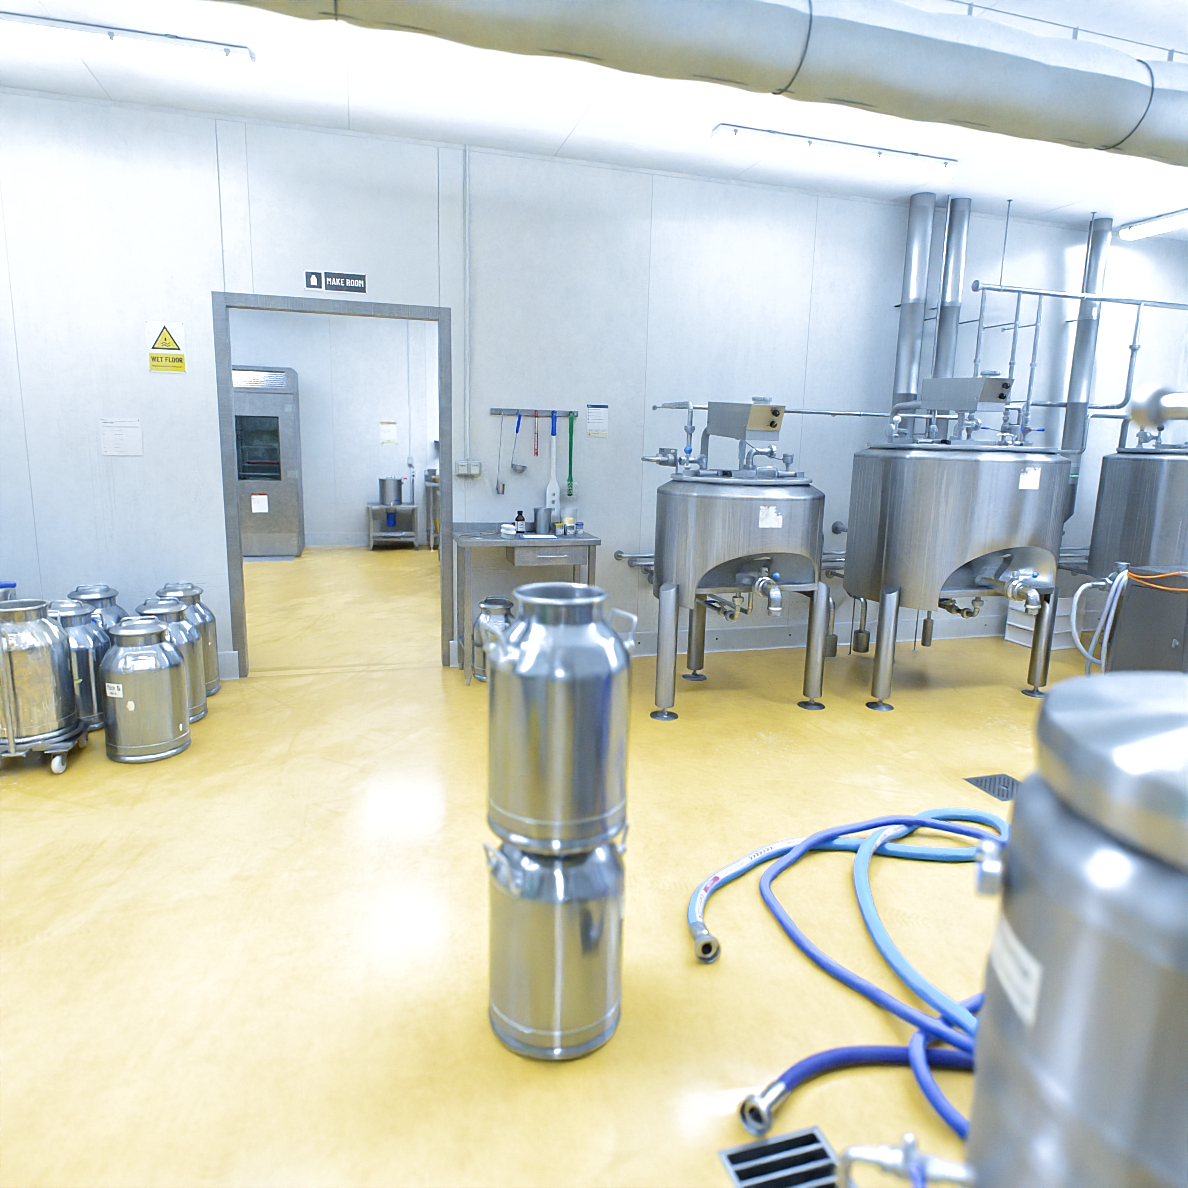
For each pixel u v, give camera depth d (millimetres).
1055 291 5685
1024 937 1014
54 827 3013
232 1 2295
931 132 4321
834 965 2283
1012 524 4275
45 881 2655
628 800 3374
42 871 2714
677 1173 1659
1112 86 2979
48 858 2797
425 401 10649
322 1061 1930
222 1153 1675
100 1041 1971
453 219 4765
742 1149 1720
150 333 4419
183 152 4309
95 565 4556
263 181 4444
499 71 3737
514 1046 1963
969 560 4322
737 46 2595
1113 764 891
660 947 2401
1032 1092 985
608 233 5043
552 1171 1656
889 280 5671
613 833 1909
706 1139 1742
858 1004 2177
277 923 2466
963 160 4729
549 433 5171
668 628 4272
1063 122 3034
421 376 10575
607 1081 1893
